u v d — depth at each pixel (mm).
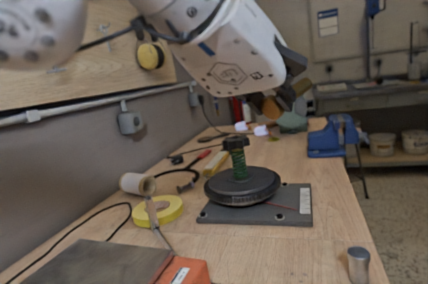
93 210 806
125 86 963
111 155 923
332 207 622
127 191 868
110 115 932
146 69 1100
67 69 730
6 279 546
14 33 140
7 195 597
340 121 905
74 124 784
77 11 155
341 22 2911
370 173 2771
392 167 2829
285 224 576
